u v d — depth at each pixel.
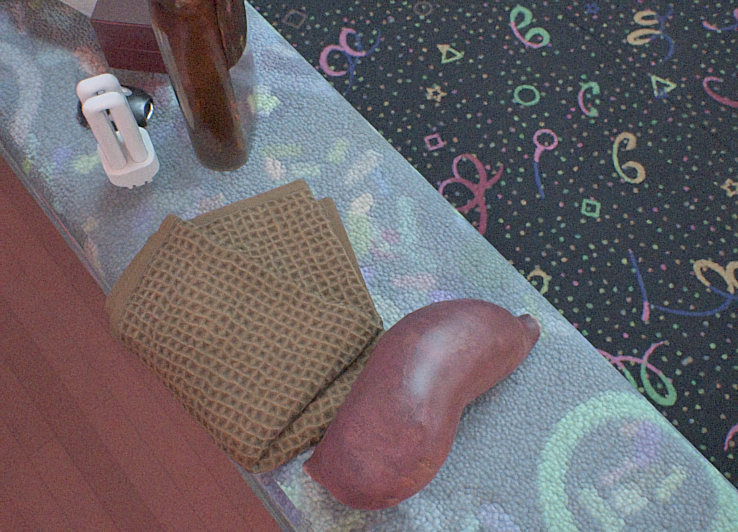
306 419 0.487
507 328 0.476
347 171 0.584
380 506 0.435
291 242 0.545
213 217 0.553
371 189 0.578
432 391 0.431
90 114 0.485
